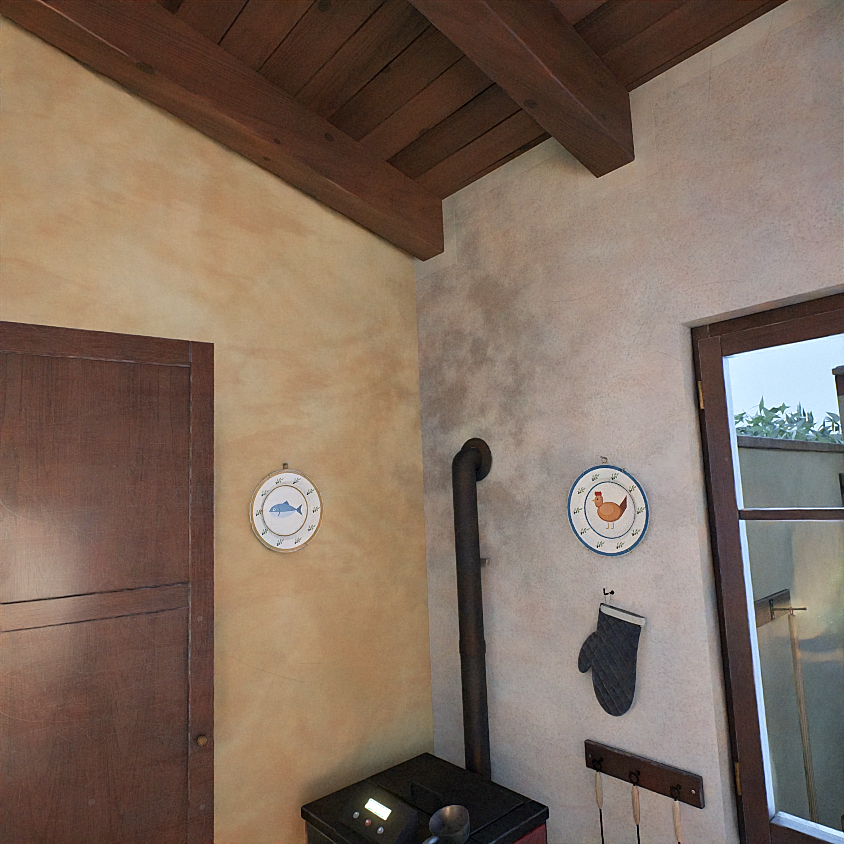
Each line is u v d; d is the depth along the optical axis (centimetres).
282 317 188.1
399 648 203.8
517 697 182.4
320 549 187.6
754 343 138.2
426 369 221.4
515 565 185.3
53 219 147.8
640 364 156.9
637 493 153.3
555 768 170.9
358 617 194.2
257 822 164.5
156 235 164.4
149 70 151.6
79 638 130.7
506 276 193.7
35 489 129.5
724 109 143.6
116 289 155.8
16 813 121.1
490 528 193.9
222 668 162.9
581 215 173.0
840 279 124.0
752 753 134.5
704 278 145.3
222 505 168.2
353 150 193.4
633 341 158.7
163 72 153.5
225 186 180.1
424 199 213.0
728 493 140.9
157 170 166.7
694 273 147.2
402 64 163.5
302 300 193.8
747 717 135.6
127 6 149.2
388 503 207.8
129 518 139.0
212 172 177.8
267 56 166.6
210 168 177.5
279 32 158.6
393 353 217.3
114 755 131.7
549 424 178.1
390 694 199.2
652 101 157.8
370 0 146.6
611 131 153.7
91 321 150.9
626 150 158.3
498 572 190.4
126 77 154.8
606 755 156.2
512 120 177.9
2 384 128.4
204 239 173.7
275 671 173.0
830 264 125.5
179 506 145.4
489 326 198.4
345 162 190.6
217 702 161.0
